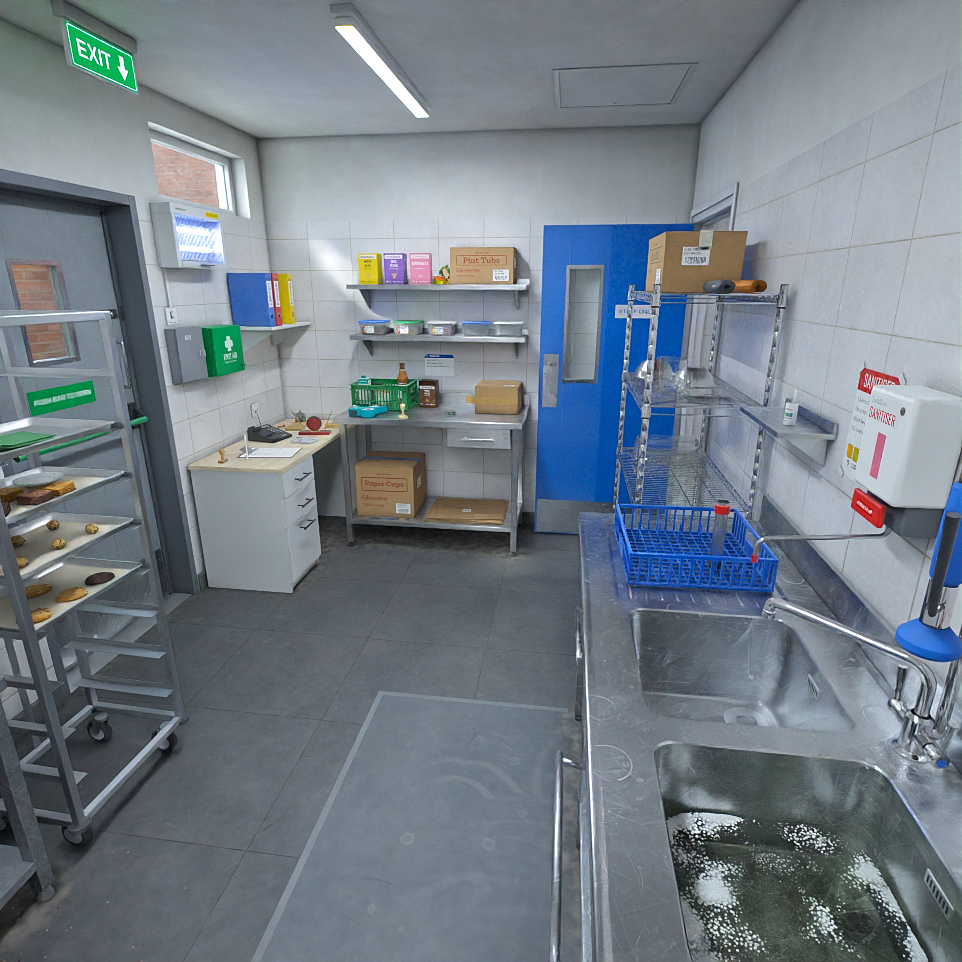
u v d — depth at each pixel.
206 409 3.461
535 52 2.436
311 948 1.601
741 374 2.470
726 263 2.259
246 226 3.798
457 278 3.746
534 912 1.693
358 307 4.119
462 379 4.173
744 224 2.524
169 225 2.936
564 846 1.893
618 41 2.325
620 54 2.456
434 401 4.045
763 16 2.108
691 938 0.907
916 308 1.244
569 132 3.615
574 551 3.996
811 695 1.335
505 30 2.226
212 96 3.010
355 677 2.709
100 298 2.828
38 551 1.794
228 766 2.208
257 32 2.246
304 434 3.945
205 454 3.471
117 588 3.019
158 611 2.103
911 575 1.220
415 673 2.738
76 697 2.576
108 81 2.216
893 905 0.957
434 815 2.003
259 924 1.662
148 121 2.896
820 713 1.286
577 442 4.048
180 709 2.245
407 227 3.913
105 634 2.952
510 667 2.782
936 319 1.175
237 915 1.686
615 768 1.037
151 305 2.966
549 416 4.020
